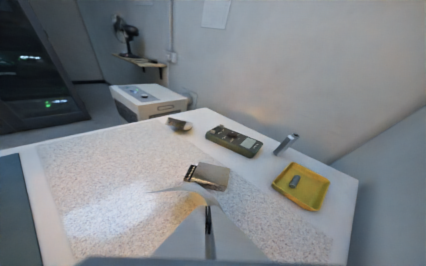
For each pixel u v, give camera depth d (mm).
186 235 83
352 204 327
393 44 503
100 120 1815
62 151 327
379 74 555
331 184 371
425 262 175
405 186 290
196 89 1272
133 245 204
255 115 1000
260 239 235
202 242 77
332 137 756
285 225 261
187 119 552
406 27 472
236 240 81
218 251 70
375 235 254
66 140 358
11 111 1265
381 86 565
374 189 355
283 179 356
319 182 364
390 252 214
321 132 779
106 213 233
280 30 692
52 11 1997
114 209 240
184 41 1110
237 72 939
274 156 436
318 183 362
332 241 250
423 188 257
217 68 1027
